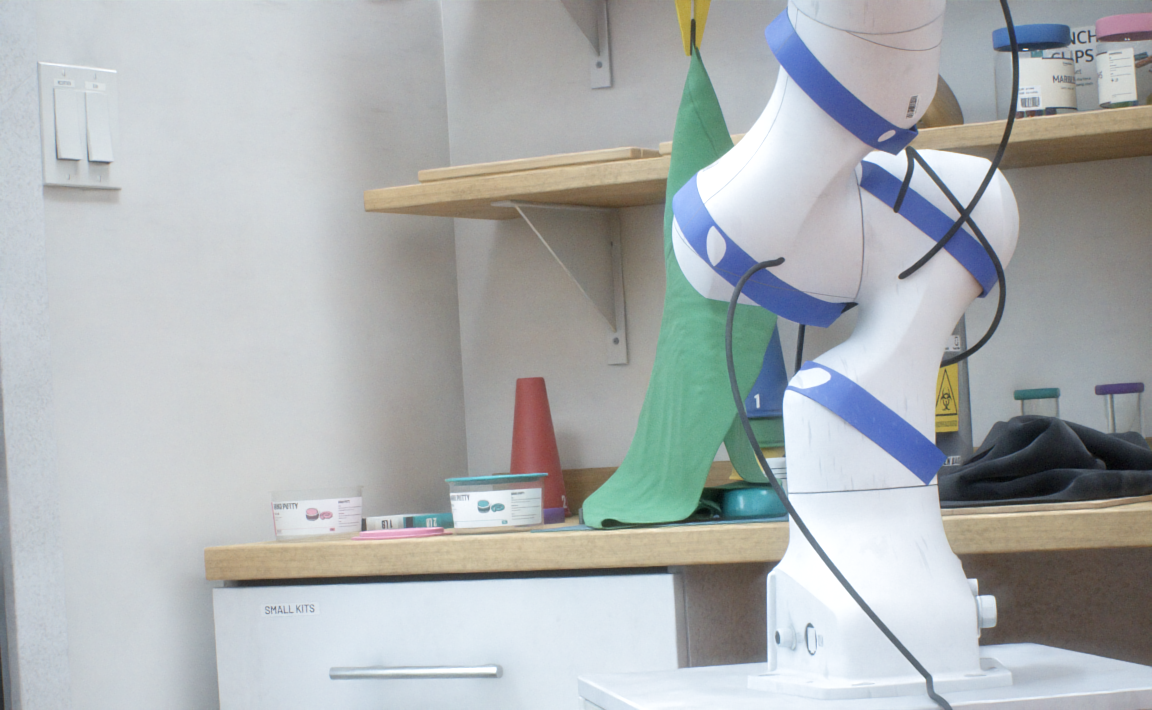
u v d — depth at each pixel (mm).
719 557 2556
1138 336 2937
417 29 3291
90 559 2747
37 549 2661
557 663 2648
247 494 2967
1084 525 2391
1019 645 2417
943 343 2176
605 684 2292
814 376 2161
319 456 3079
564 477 3246
